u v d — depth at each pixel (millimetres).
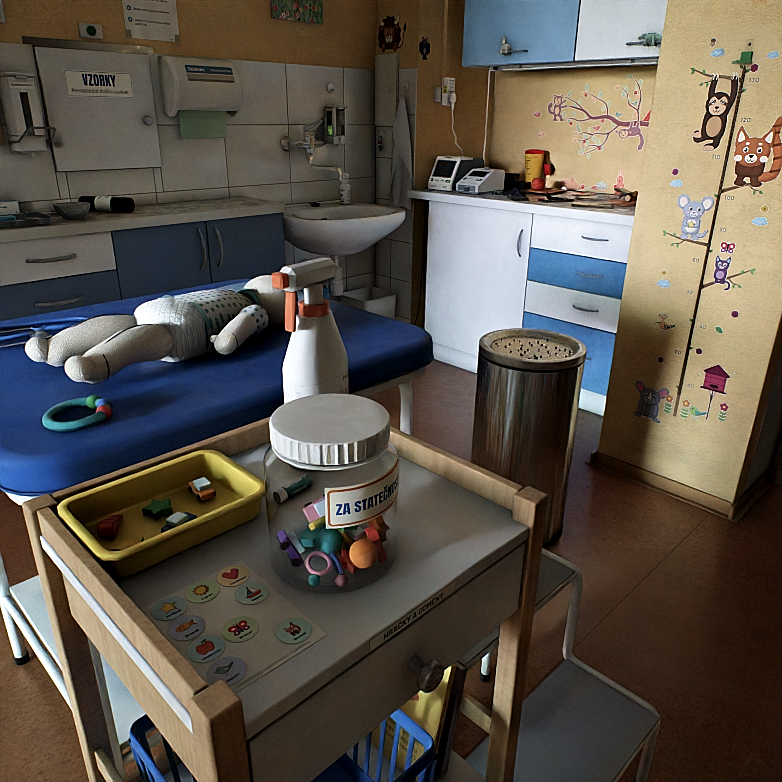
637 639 1632
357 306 3321
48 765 1299
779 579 1851
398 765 913
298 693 496
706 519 2124
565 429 1833
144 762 737
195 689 455
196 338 1135
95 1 2272
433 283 3290
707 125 1885
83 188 2412
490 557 651
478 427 1913
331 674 518
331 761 554
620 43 2545
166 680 490
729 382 2036
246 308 1195
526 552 705
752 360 1970
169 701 493
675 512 2160
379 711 586
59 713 1411
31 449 838
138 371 1094
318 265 731
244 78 2731
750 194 1855
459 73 3227
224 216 2508
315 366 747
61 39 2230
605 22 2564
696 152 1926
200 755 459
